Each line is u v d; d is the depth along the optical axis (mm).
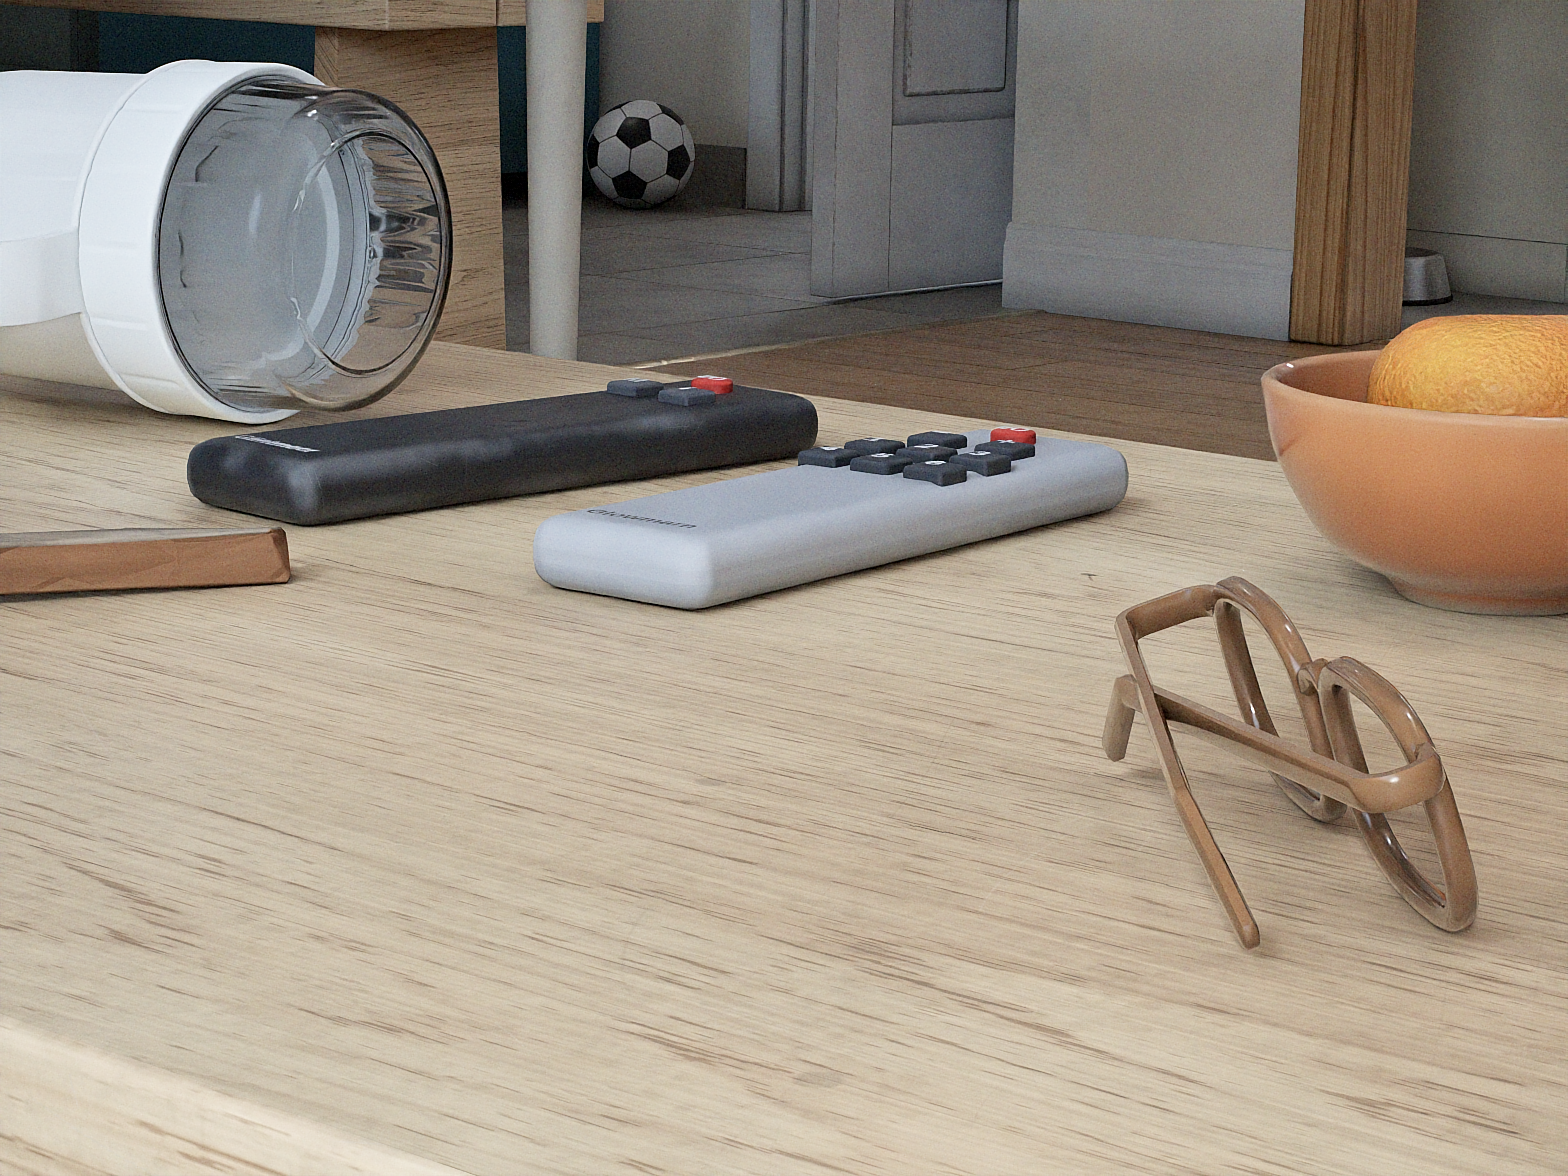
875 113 4962
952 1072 521
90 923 583
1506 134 5143
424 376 1165
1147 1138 496
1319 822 658
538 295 3588
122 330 1031
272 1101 504
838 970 567
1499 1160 491
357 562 871
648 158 6047
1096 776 687
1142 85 4794
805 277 5252
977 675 767
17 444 1025
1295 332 4676
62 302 1028
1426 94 5216
